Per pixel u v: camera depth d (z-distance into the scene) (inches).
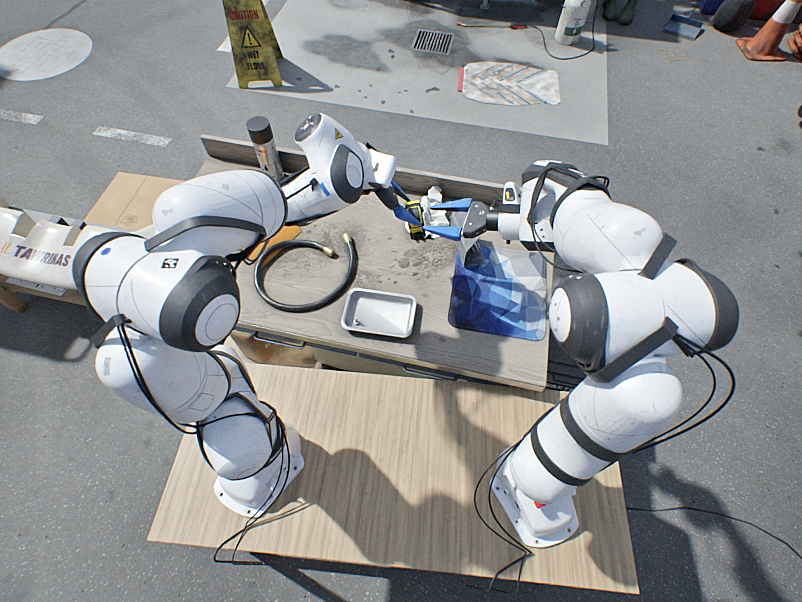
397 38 135.21
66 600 61.19
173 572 62.92
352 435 44.12
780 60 129.88
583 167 106.54
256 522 40.04
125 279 20.51
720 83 124.42
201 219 21.16
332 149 32.33
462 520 40.25
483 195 55.59
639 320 20.16
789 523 66.87
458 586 62.29
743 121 115.86
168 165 105.70
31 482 68.96
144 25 137.68
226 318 21.30
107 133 111.36
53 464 70.35
